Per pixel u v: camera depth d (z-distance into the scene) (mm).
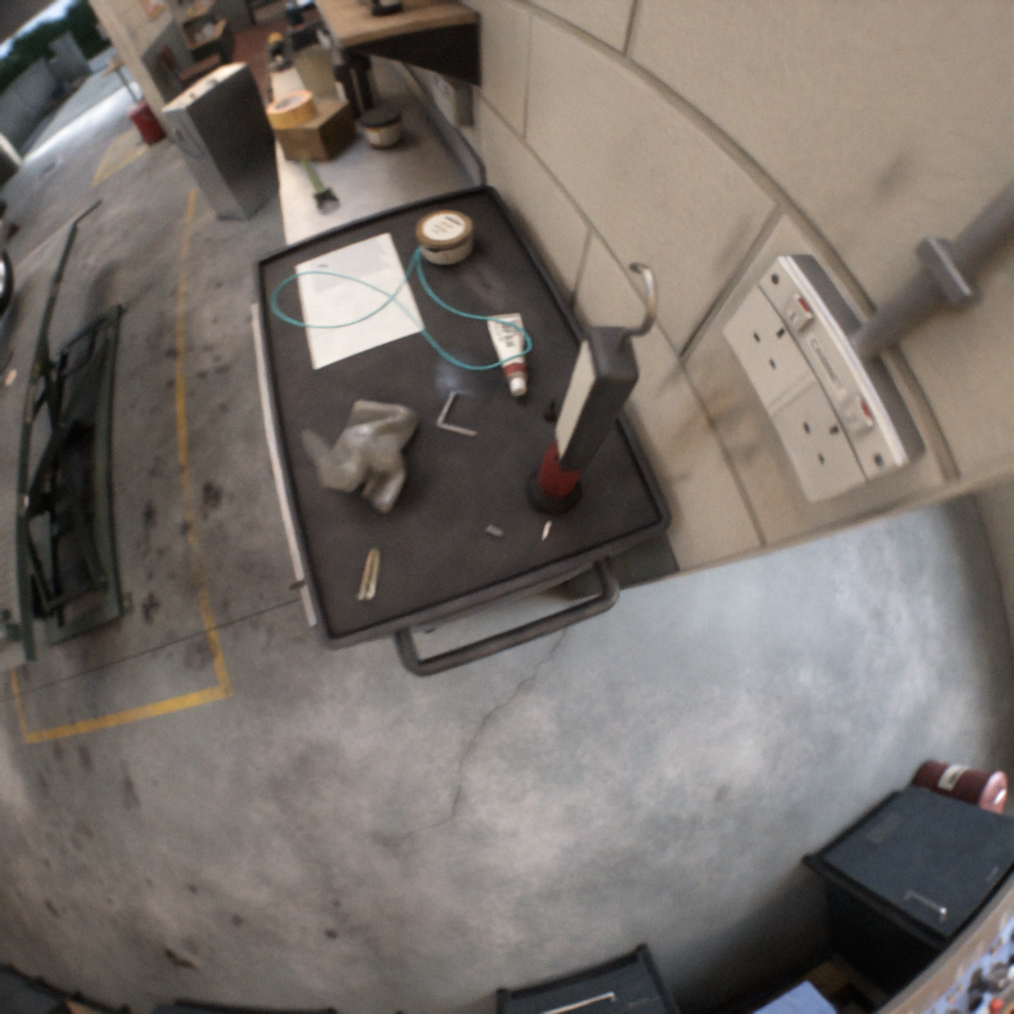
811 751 1323
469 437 553
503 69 440
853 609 1438
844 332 188
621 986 965
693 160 259
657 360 465
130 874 1213
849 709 1349
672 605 1469
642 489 535
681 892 1223
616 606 1474
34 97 3152
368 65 712
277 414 560
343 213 771
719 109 202
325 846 1295
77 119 3062
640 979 968
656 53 212
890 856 891
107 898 1164
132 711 1395
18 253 2204
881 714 1331
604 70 278
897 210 131
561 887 1253
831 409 210
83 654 1444
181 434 1652
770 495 350
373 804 1336
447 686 1427
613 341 244
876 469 190
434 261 609
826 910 1131
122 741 1364
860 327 190
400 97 897
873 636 1408
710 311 342
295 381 578
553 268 638
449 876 1271
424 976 1157
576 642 1451
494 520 530
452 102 595
